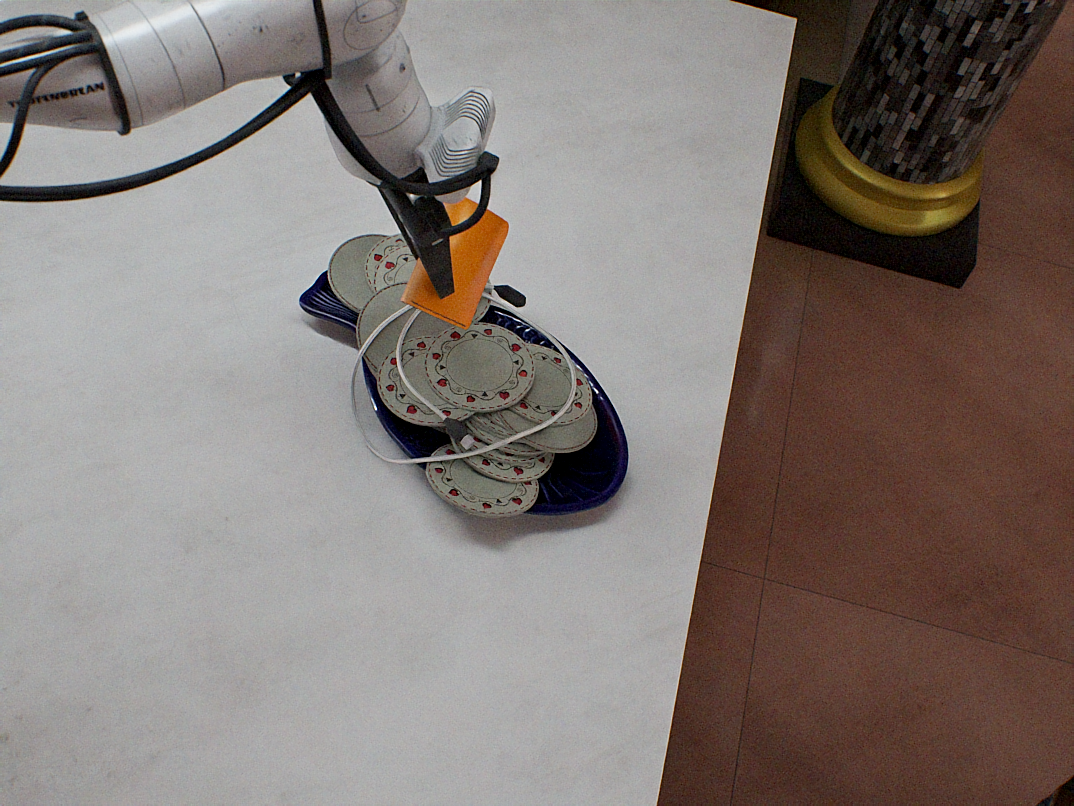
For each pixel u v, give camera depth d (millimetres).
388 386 1292
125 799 1106
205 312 1372
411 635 1220
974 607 2179
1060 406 2427
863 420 2345
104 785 1110
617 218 1523
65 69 815
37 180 1429
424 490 1301
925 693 2084
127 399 1305
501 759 1171
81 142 1465
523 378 1304
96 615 1185
